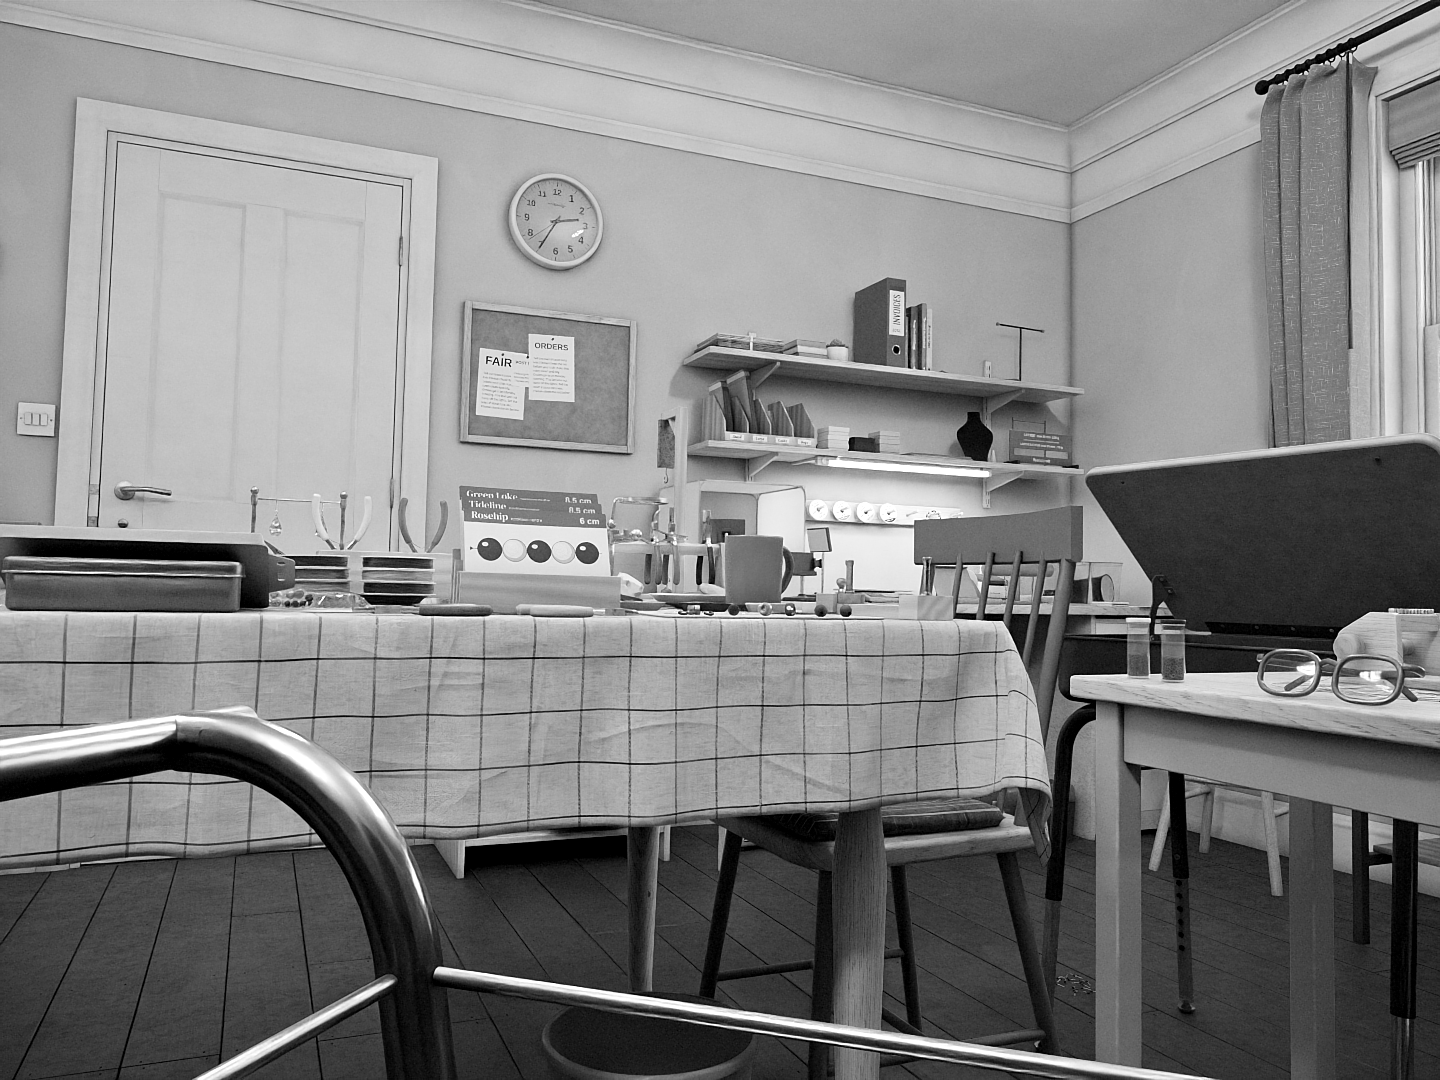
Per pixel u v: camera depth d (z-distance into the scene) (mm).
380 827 365
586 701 987
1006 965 2304
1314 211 3146
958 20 3467
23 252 2941
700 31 3567
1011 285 4242
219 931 2424
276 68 3205
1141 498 1921
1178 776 2054
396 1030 351
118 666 842
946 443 4091
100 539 935
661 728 1003
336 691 902
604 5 3419
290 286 3218
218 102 3148
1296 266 3189
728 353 3478
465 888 2805
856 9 3413
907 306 4049
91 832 831
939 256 4115
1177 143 3871
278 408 3189
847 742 1080
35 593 897
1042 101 4023
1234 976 2265
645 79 3664
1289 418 3167
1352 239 3072
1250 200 3572
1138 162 4042
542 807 967
